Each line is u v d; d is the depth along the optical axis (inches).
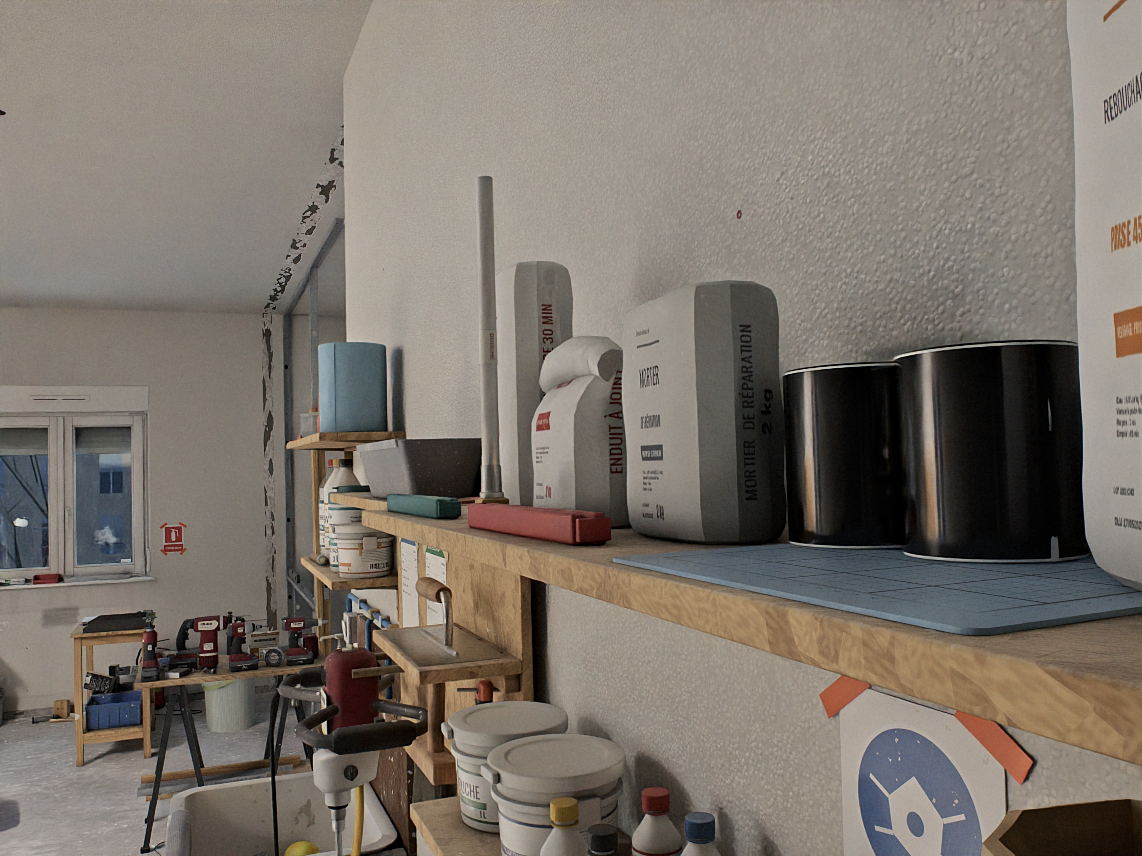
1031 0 19.86
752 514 21.02
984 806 21.24
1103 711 7.87
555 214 46.54
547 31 47.34
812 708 27.42
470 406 61.18
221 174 147.08
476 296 59.65
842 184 25.92
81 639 209.42
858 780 25.39
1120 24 11.40
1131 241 11.33
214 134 129.37
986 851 13.88
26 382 255.19
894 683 10.30
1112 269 11.74
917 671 9.97
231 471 274.78
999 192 20.80
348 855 76.56
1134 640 9.32
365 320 98.33
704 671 33.30
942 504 15.92
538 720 41.48
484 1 57.52
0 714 241.54
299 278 229.84
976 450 15.53
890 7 23.98
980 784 21.35
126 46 101.32
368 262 96.38
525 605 47.99
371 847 77.92
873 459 18.38
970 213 21.61
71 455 261.47
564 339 33.77
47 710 252.84
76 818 175.83
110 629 211.22
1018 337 20.38
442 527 29.99
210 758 212.42
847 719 25.82
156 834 167.58
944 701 9.60
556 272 33.63
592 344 27.86
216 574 271.66
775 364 21.90
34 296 240.95
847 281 25.79
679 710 35.05
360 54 100.42
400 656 49.84
